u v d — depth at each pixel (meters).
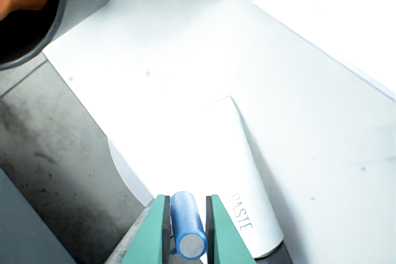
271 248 0.384
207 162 0.392
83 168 1.414
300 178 0.390
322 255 0.403
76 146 1.400
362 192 0.383
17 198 1.335
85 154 1.401
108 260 0.917
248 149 0.385
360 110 0.368
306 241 0.403
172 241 1.419
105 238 1.460
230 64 0.378
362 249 0.395
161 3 0.376
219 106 0.387
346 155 0.378
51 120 1.394
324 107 0.372
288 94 0.375
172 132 0.401
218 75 0.382
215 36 0.375
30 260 1.282
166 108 0.397
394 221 0.384
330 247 0.400
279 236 0.387
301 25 0.346
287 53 0.367
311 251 0.404
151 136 0.406
